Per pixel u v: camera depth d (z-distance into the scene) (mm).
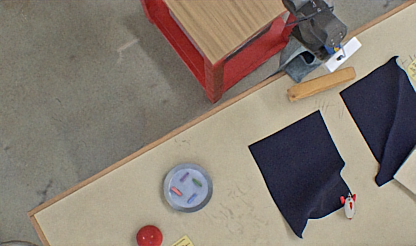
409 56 2064
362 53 2065
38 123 2933
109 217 2029
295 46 2024
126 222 2028
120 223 2028
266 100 2054
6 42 2959
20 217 2904
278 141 2044
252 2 2061
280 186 2034
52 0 2972
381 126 2046
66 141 2927
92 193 2034
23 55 2954
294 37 1789
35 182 2915
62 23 2965
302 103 2054
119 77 2947
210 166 2040
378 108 2050
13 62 2952
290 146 2043
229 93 2942
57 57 2954
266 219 2029
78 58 2953
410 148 2042
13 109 2937
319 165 2038
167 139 2047
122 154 2923
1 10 2969
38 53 2955
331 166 2030
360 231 2026
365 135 2045
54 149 2925
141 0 2654
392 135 2039
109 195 2034
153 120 2934
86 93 2942
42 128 2931
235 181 2037
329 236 2025
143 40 2959
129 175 2038
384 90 2053
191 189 2034
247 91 2057
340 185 2032
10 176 2916
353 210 1997
